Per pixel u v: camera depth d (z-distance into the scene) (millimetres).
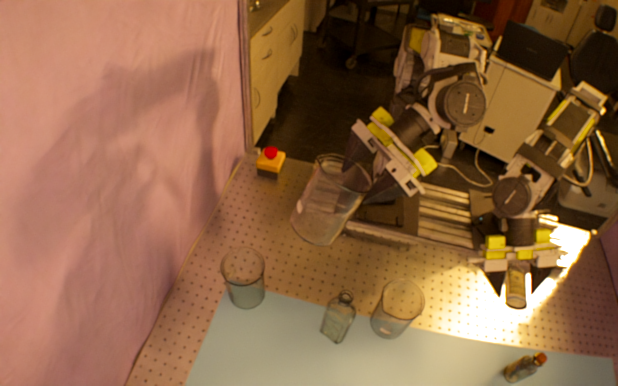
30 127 322
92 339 505
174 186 713
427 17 3316
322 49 3576
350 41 3322
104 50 408
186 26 591
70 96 378
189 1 572
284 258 871
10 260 324
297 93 2940
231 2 738
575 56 2247
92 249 477
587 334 741
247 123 1035
